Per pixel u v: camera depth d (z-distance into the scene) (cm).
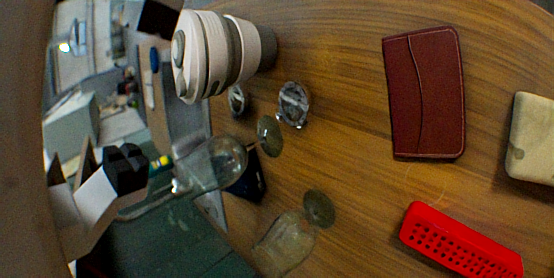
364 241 24.5
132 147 6.7
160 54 62.3
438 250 15.5
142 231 56.5
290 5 22.8
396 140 18.3
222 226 57.6
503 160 11.2
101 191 5.0
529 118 7.6
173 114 74.5
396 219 20.7
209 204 57.7
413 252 19.9
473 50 11.5
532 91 7.7
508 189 10.9
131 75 147.5
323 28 20.9
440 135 14.9
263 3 25.4
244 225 46.8
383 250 22.8
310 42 22.5
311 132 26.0
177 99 74.4
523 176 8.5
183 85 17.4
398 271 21.8
